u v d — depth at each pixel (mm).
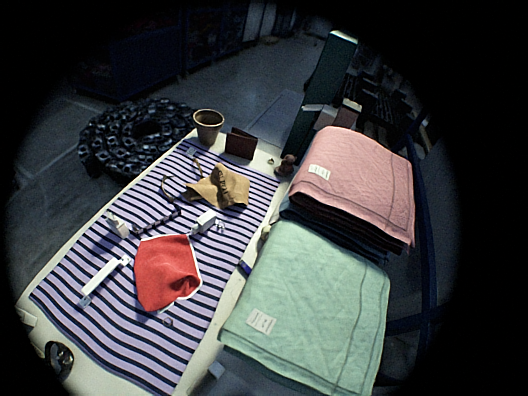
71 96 2421
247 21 3715
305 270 370
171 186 629
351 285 370
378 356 331
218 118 733
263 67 3816
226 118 2516
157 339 407
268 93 3125
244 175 702
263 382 395
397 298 824
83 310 409
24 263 1233
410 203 416
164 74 2553
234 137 688
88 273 453
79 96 2431
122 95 2155
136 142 1720
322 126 631
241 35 3659
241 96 2918
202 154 727
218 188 624
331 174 430
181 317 438
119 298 437
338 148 476
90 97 2433
